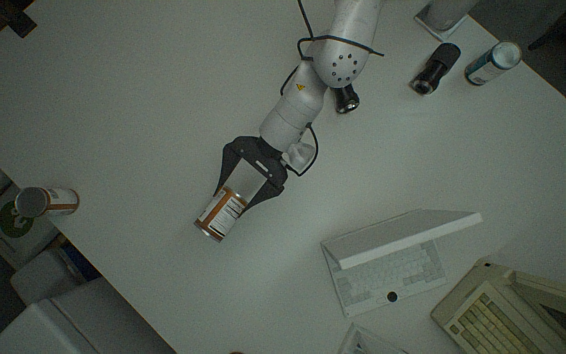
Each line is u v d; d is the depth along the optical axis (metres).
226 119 0.766
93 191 0.747
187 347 0.710
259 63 0.781
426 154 0.758
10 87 0.773
